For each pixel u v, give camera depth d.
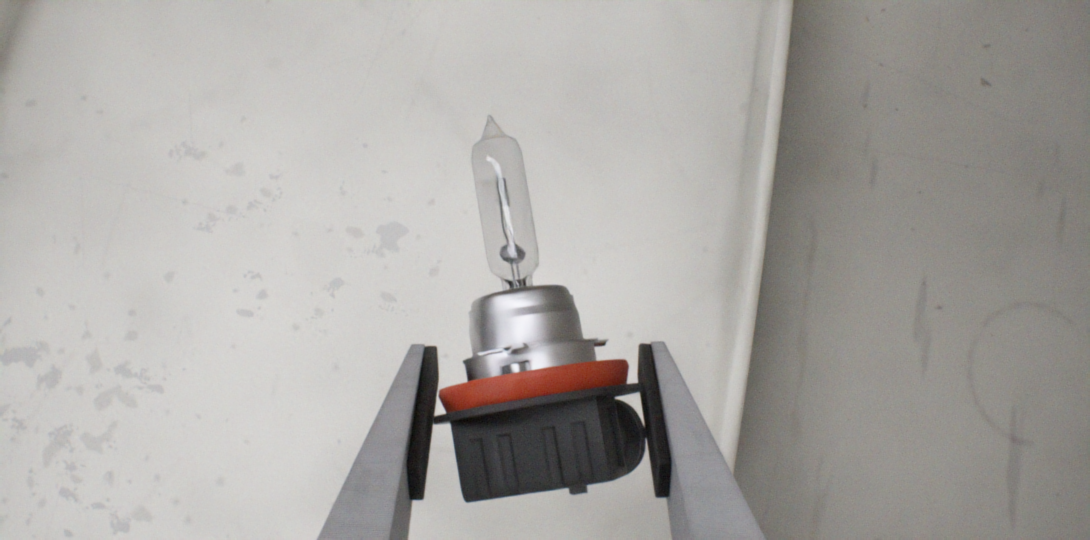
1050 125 0.276
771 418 0.254
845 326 0.260
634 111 0.269
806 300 0.261
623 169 0.265
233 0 0.274
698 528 0.134
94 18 0.272
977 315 0.262
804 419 0.254
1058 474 0.252
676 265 0.259
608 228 0.261
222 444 0.244
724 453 0.229
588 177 0.264
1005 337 0.260
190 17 0.272
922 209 0.269
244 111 0.266
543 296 0.164
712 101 0.270
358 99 0.267
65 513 0.239
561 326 0.164
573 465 0.157
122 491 0.241
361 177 0.262
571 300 0.169
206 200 0.260
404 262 0.257
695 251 0.260
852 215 0.268
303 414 0.247
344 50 0.271
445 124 0.266
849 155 0.272
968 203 0.269
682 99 0.270
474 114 0.267
